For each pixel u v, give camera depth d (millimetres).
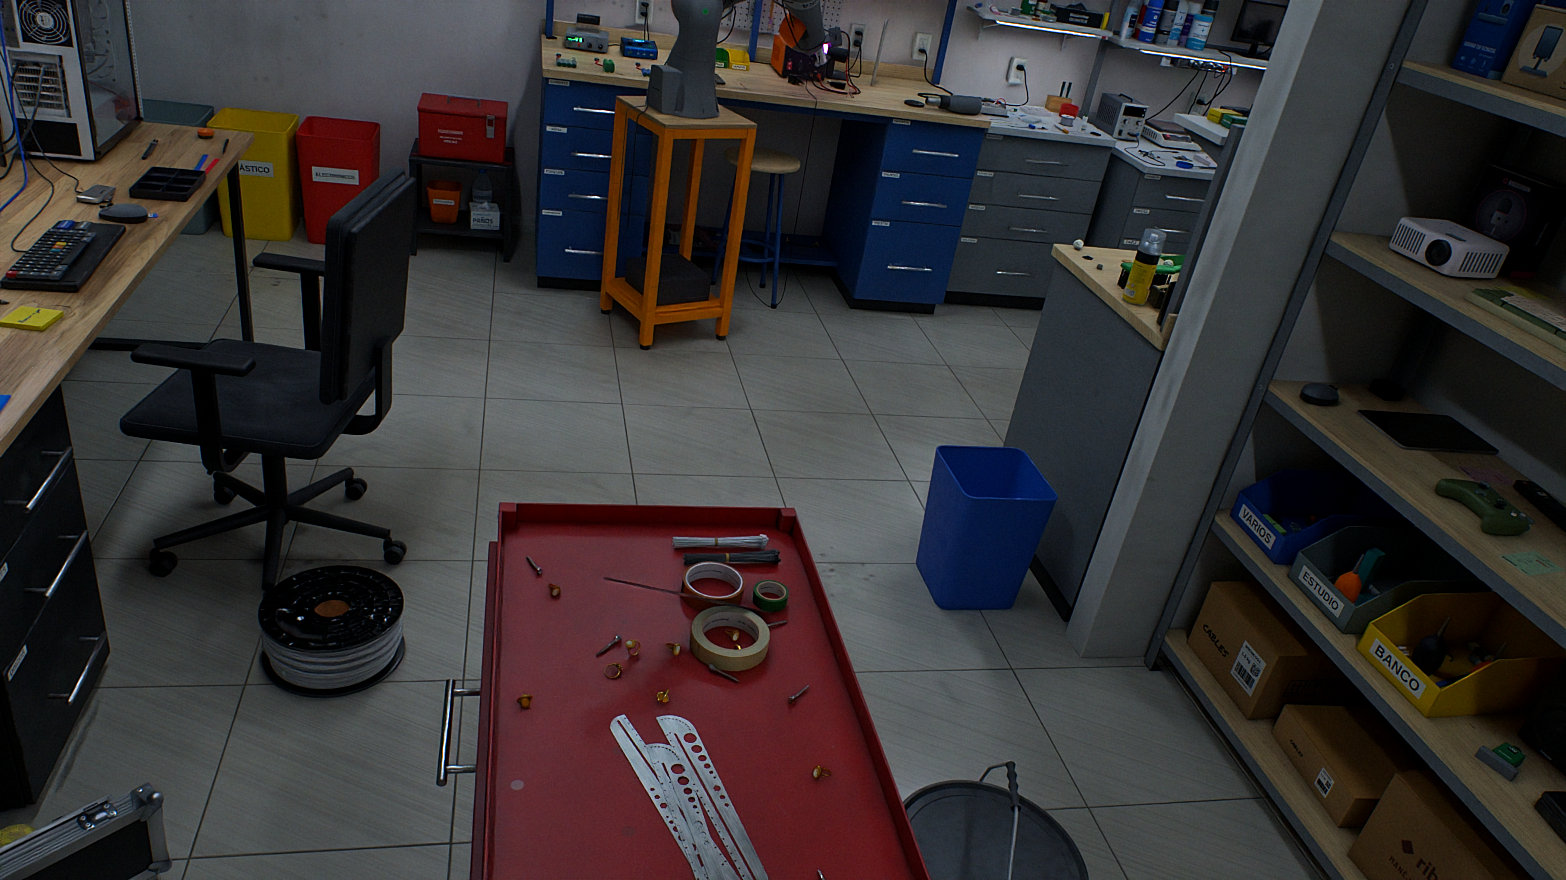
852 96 4425
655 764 1233
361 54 4487
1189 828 2407
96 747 2139
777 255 4581
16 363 1938
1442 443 2308
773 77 4514
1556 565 1925
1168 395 2536
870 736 1303
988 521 2825
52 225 2479
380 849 2038
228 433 2364
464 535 2929
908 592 3019
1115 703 2741
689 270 4225
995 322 4959
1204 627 2739
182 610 2510
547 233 4317
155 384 3355
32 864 1568
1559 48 1925
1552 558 1947
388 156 4711
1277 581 2423
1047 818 1825
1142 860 2305
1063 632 2969
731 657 1380
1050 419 3104
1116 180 4860
